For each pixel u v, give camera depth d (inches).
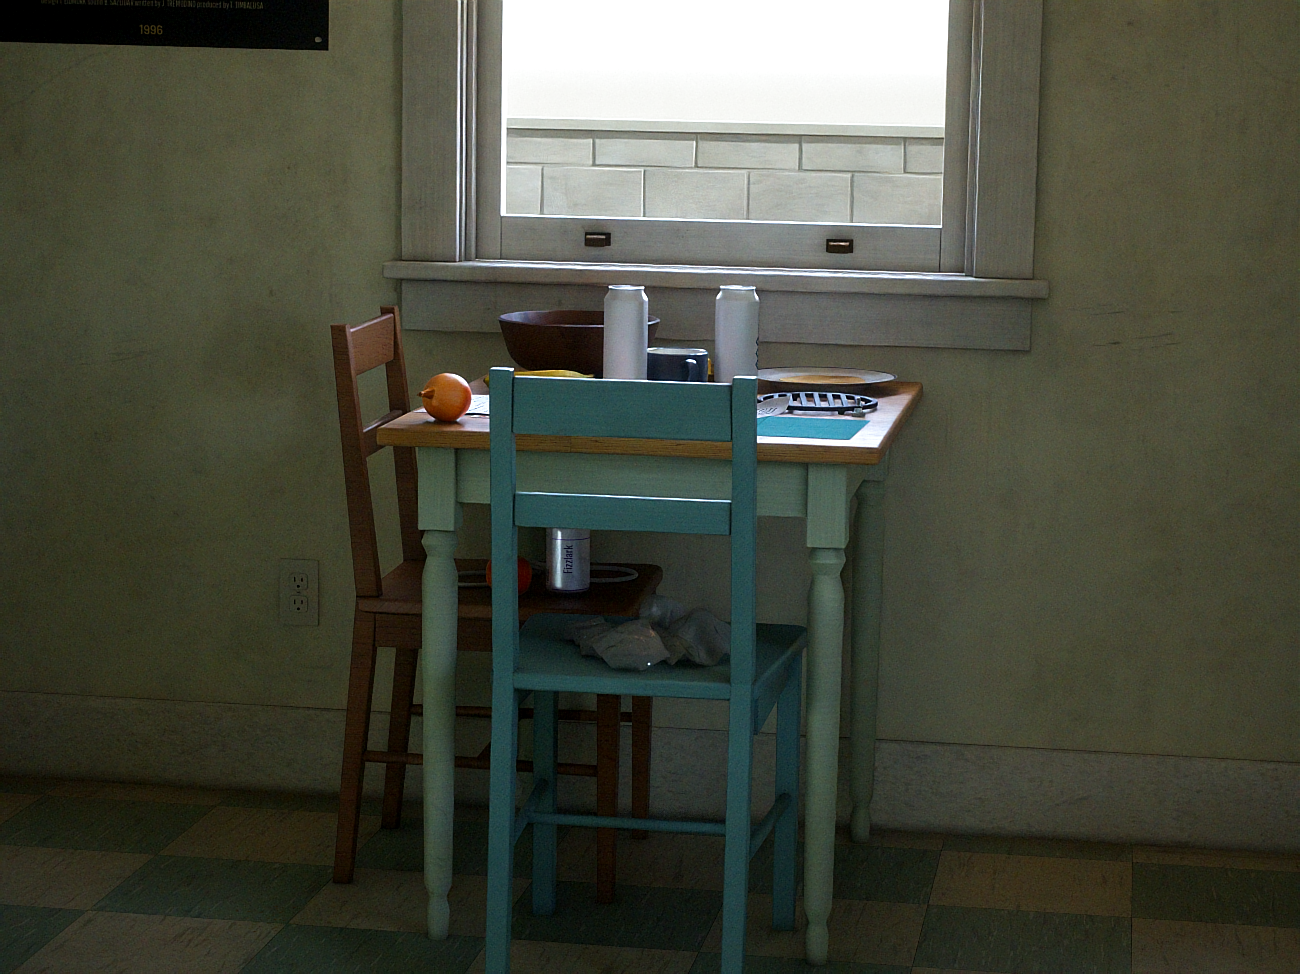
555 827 168.46
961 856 182.53
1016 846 185.05
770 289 183.22
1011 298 181.99
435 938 163.69
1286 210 179.10
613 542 189.30
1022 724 186.59
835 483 155.55
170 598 194.96
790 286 182.92
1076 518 184.06
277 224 189.91
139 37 189.54
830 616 156.81
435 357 189.46
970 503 185.02
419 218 187.46
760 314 184.77
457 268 186.32
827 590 156.68
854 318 183.81
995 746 186.80
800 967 159.89
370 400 190.62
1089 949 164.00
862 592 182.22
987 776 186.75
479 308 187.76
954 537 185.53
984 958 162.04
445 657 160.92
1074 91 180.17
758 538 187.66
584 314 184.48
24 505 195.71
